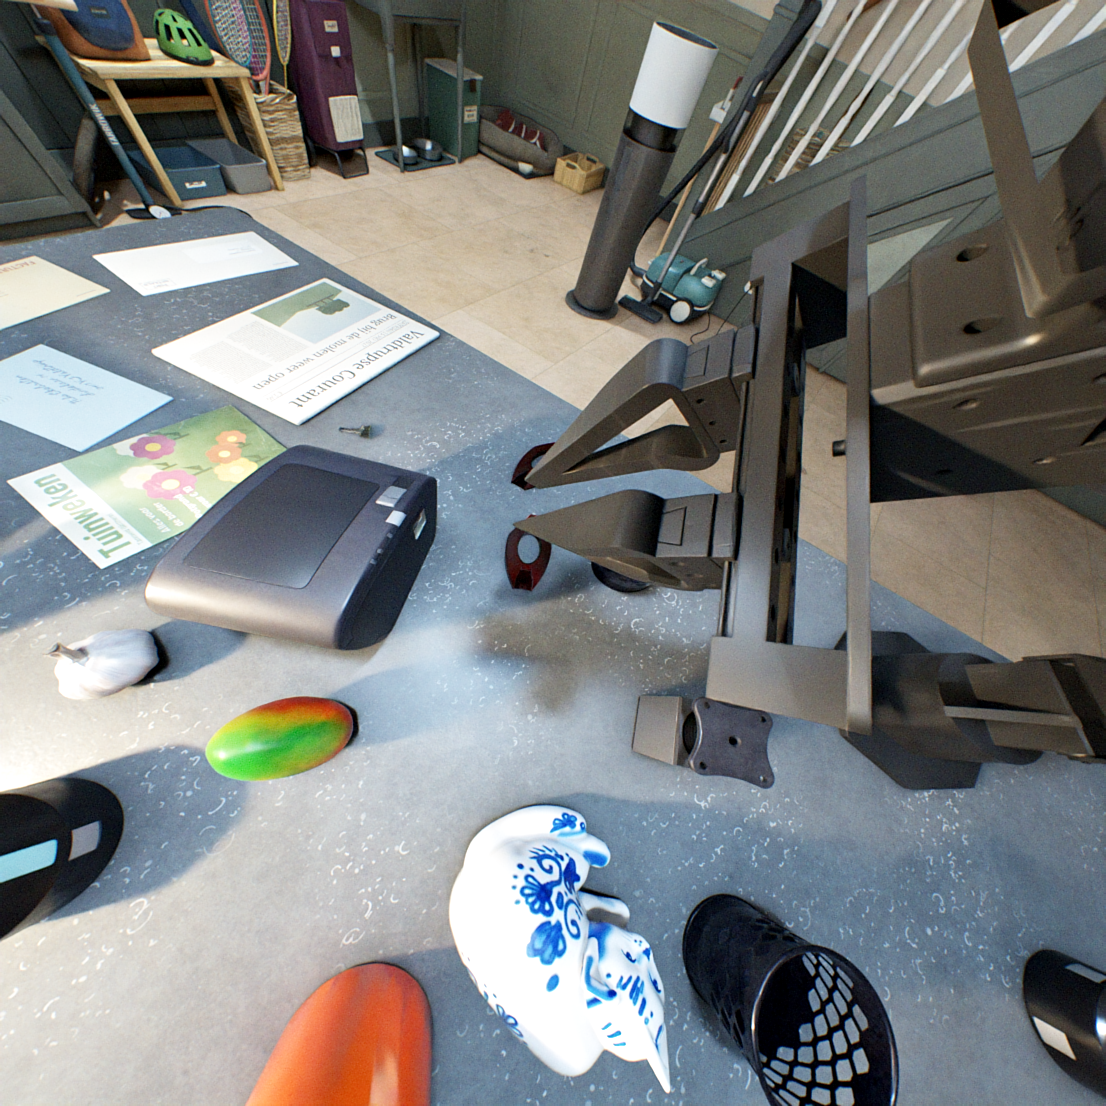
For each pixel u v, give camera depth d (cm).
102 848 24.2
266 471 26.6
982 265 5.1
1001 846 38.3
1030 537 197.2
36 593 30.9
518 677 35.9
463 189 241.8
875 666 43.0
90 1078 21.1
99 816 24.5
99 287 46.5
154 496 36.3
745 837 33.7
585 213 263.7
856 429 5.7
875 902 33.5
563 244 236.3
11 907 20.2
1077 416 5.4
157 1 150.7
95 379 40.7
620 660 38.8
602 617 40.6
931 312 5.2
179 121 175.7
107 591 32.0
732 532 8.0
